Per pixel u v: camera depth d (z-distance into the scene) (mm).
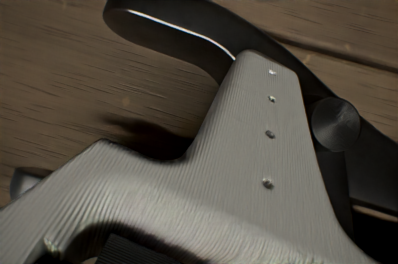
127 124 129
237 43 92
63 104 129
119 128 129
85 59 128
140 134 129
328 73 126
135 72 128
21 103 130
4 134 131
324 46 126
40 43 129
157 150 129
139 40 107
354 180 94
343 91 126
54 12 128
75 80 129
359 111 126
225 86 52
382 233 128
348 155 94
